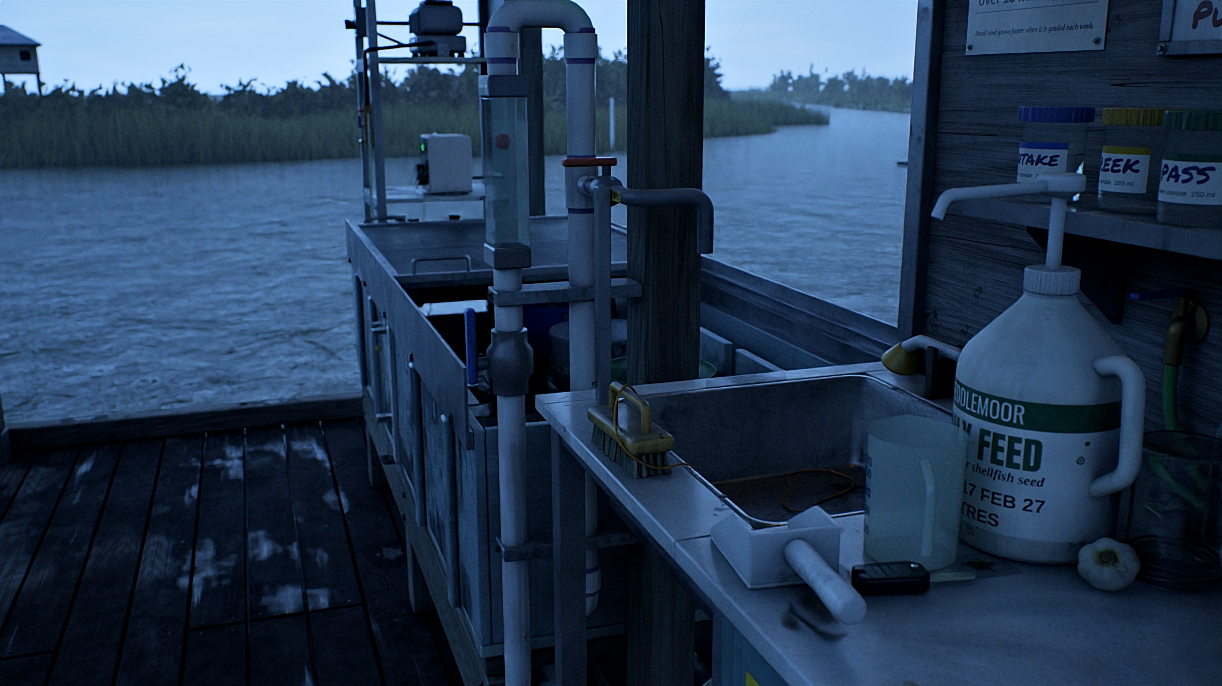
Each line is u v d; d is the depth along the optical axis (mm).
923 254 1626
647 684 1748
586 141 1536
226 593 2877
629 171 1620
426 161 3645
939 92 1570
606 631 1840
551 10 1479
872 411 1608
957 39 1521
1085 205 1178
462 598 1907
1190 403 1188
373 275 2794
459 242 3078
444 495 1895
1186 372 1190
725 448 1580
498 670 1807
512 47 1472
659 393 1539
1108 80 1263
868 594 922
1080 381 936
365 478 3712
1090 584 945
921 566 944
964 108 1519
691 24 1522
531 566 1767
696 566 989
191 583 3006
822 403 1616
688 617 1745
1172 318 1197
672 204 1374
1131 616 888
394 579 2954
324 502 3500
